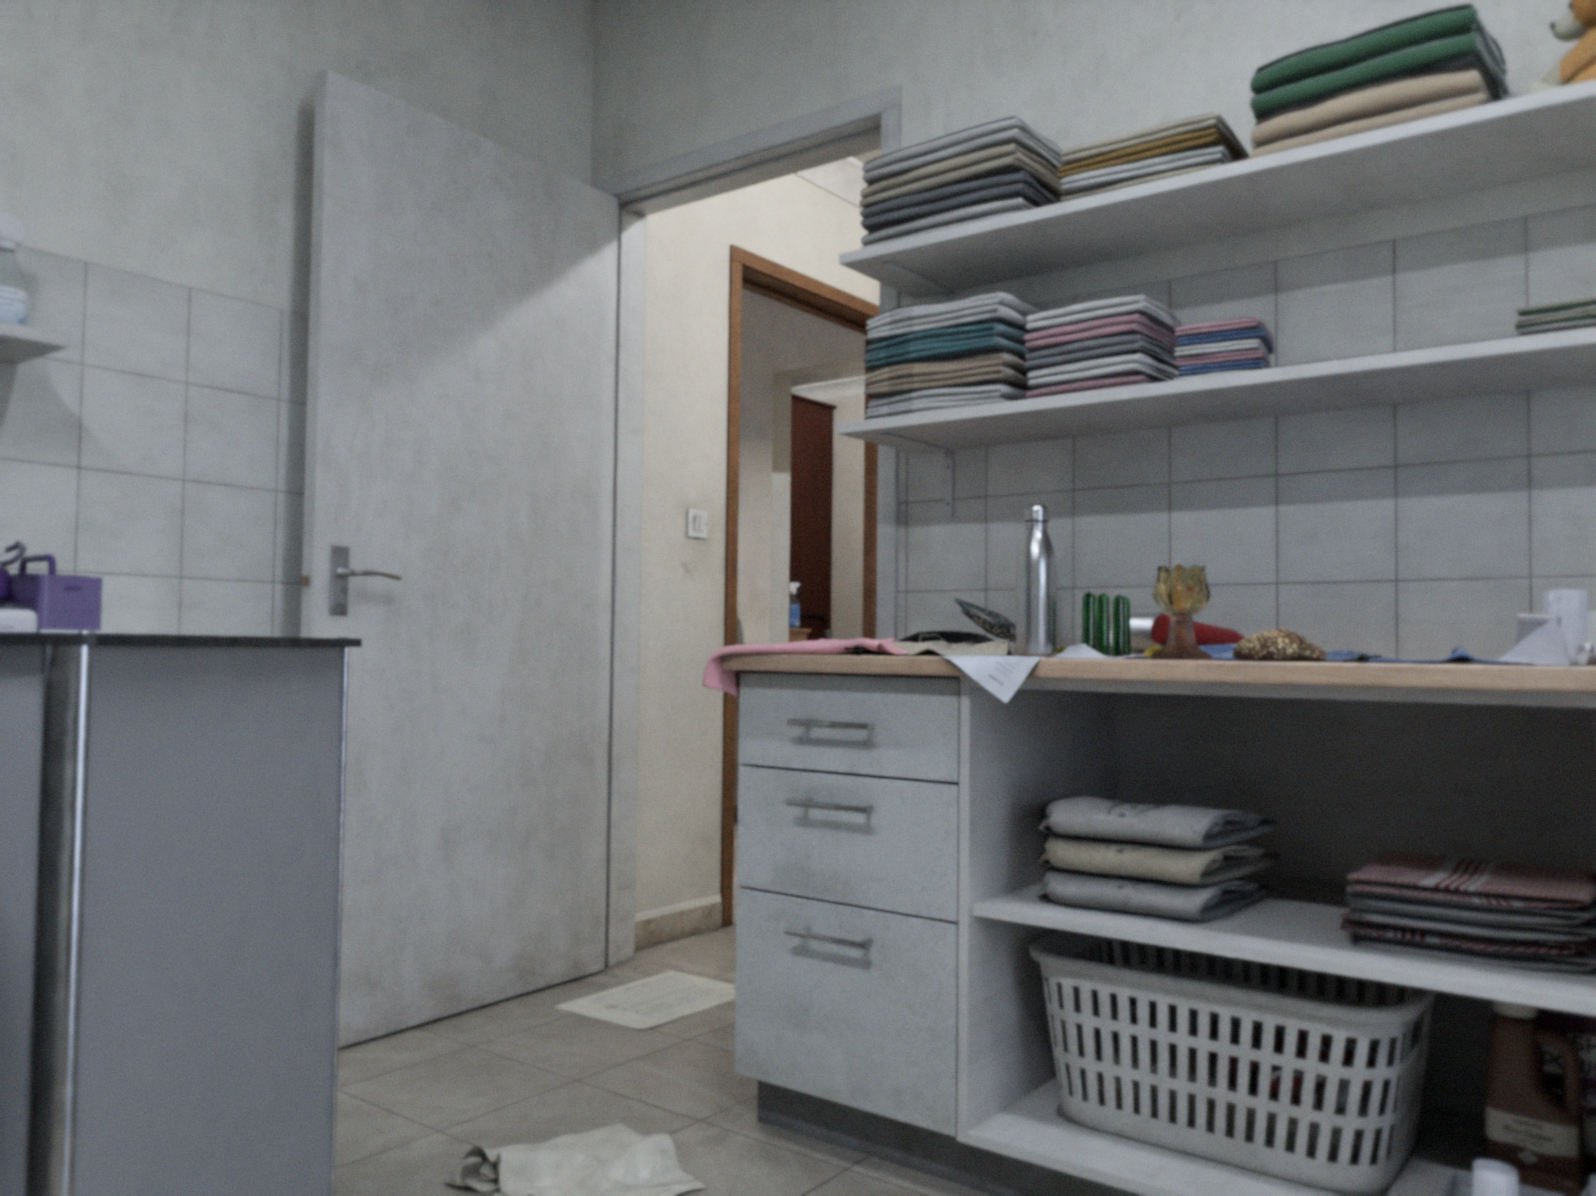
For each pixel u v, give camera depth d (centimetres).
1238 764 223.6
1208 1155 179.8
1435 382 194.2
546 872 307.3
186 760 102.0
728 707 381.4
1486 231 204.1
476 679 289.9
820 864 208.6
